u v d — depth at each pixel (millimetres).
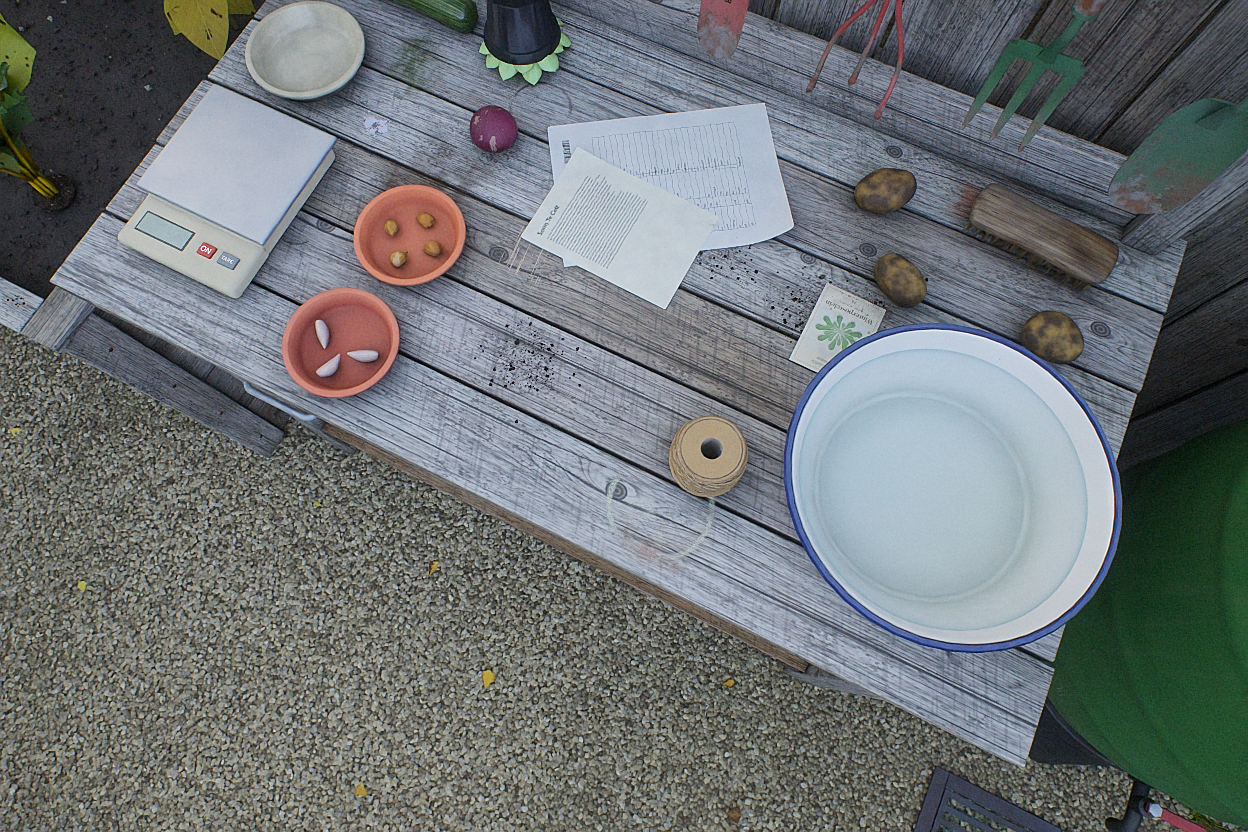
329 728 1629
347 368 918
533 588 1708
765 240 974
